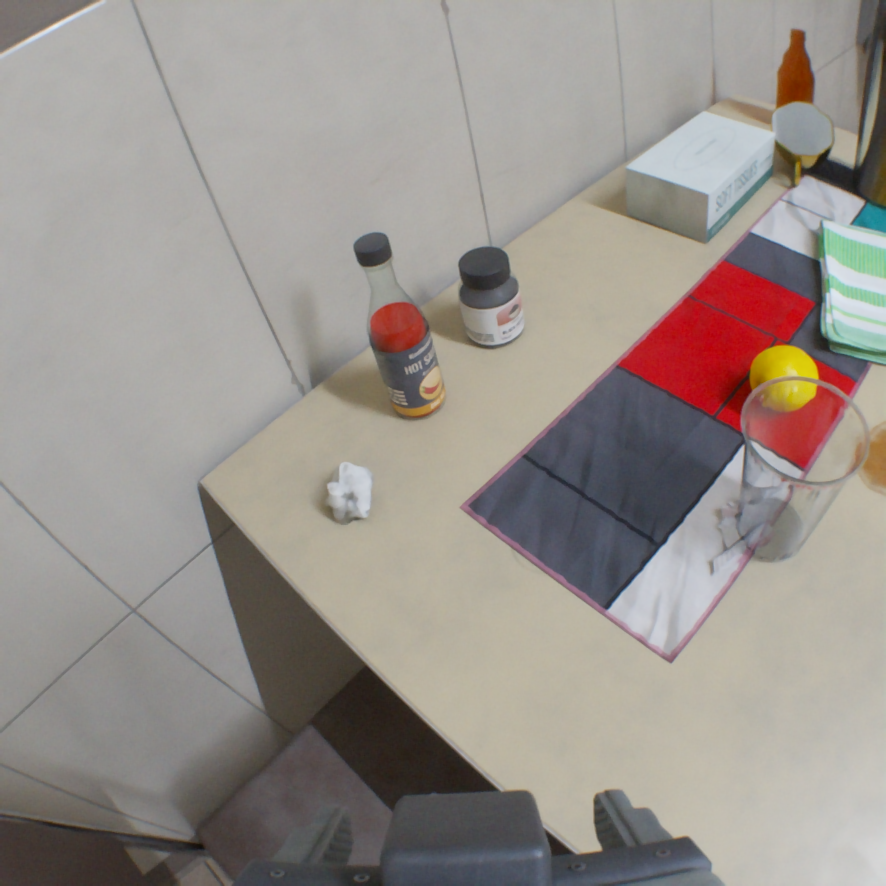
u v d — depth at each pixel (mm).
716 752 399
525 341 687
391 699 759
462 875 103
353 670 1087
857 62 1505
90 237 464
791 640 436
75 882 407
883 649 408
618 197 834
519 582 516
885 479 497
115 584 647
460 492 582
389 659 495
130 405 568
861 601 438
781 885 323
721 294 679
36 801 683
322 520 591
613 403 611
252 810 689
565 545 528
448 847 107
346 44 530
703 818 371
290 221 596
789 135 822
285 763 725
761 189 801
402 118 620
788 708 404
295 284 637
